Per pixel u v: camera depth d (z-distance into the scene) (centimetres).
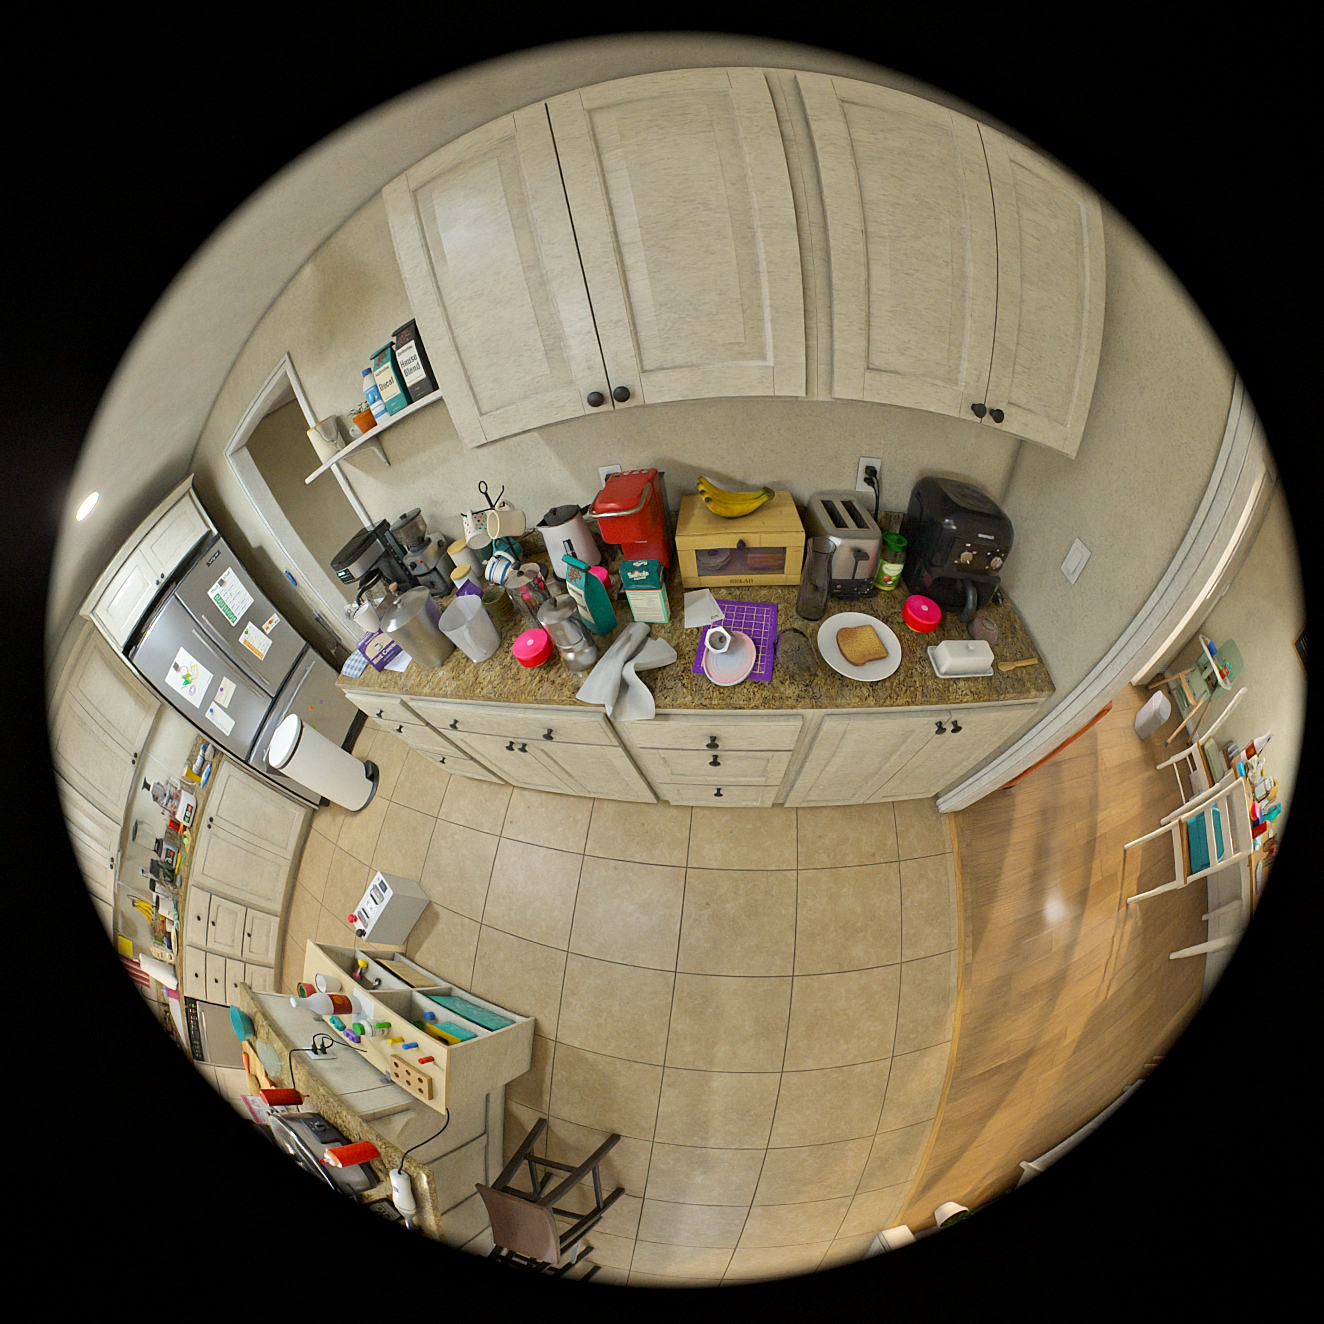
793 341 42.3
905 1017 71.7
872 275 29.0
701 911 119.2
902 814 128.4
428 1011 67.6
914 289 28.1
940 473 81.3
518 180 16.2
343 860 136.1
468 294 34.3
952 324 30.7
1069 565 54.6
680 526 87.6
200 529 66.0
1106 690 44.3
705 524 86.7
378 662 96.3
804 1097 57.7
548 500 107.7
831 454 85.9
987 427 44.9
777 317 39.2
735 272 33.6
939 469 80.4
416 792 165.3
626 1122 56.1
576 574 78.8
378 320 48.5
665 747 91.8
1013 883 91.7
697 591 96.1
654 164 16.5
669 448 91.5
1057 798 106.1
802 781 105.6
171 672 51.2
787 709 74.2
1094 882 69.3
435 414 79.9
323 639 196.1
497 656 92.7
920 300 29.4
